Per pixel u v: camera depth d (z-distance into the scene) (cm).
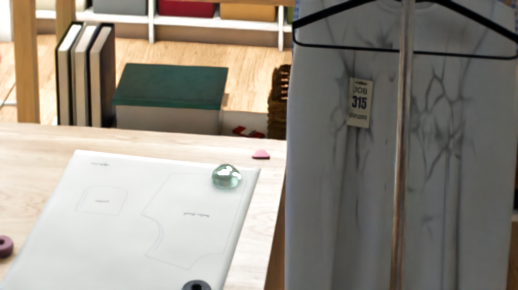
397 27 253.6
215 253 289.0
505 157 258.7
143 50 647.8
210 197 309.5
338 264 270.7
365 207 266.0
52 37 660.9
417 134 261.0
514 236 503.2
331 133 261.2
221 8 648.6
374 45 255.5
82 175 317.7
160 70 527.0
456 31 252.6
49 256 287.2
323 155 262.7
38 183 314.5
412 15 233.9
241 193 311.1
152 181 315.7
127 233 295.7
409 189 264.9
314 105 259.5
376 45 255.4
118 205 306.1
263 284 278.9
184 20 649.2
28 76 480.4
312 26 255.0
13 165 321.9
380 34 254.6
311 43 256.0
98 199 308.3
